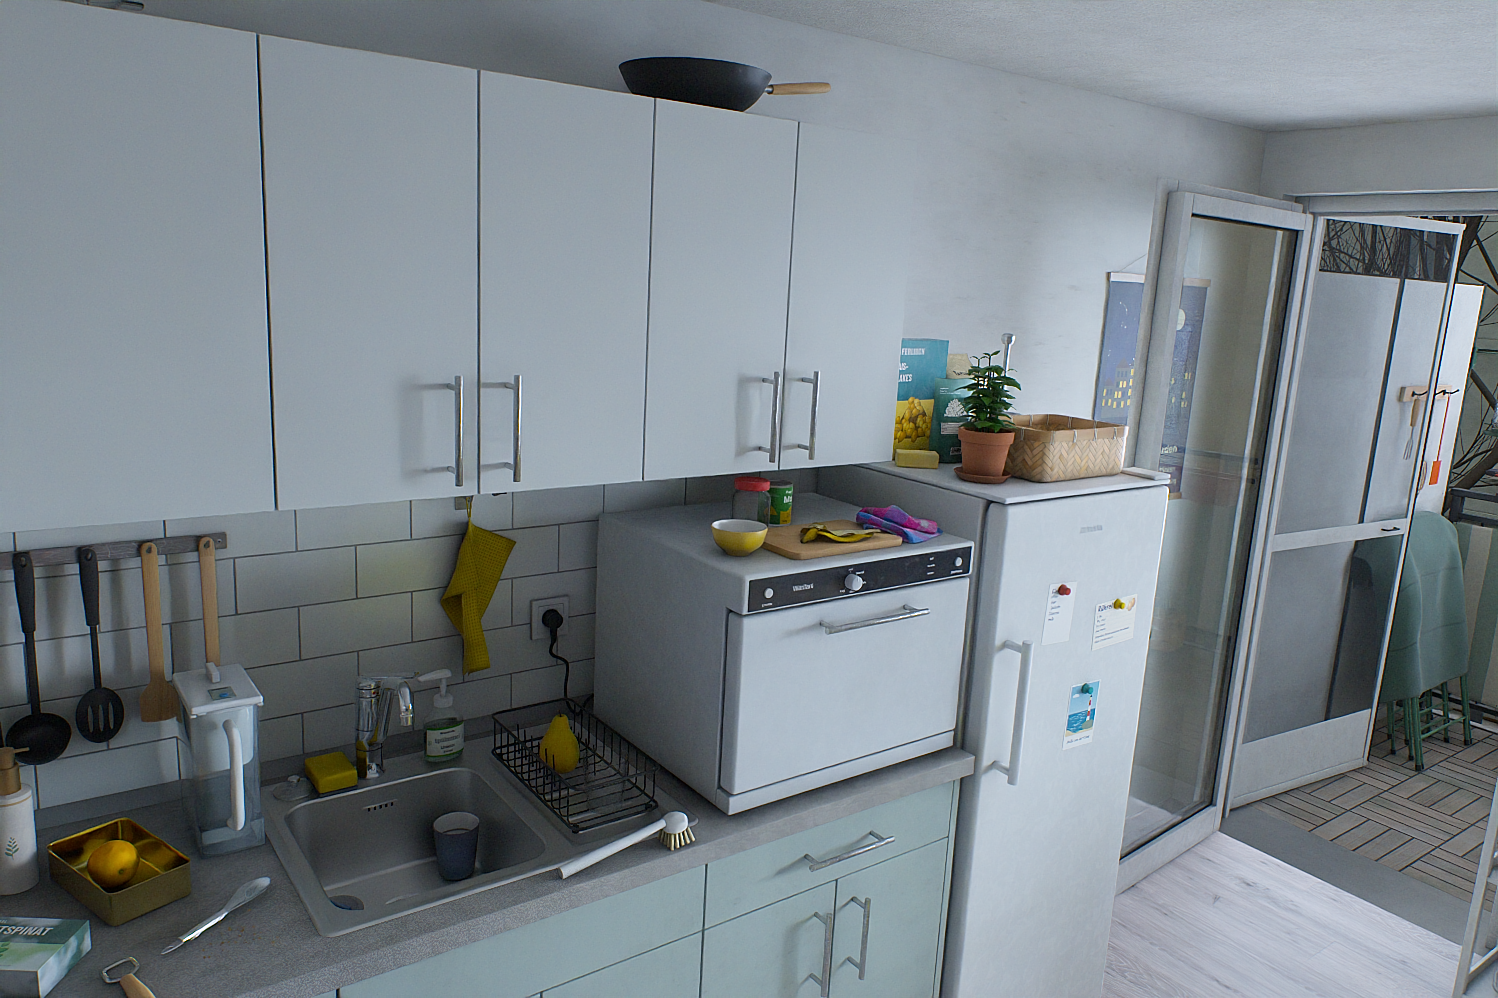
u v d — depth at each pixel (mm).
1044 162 2802
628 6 2032
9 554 1602
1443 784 4201
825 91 2121
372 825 1876
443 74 1533
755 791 1840
